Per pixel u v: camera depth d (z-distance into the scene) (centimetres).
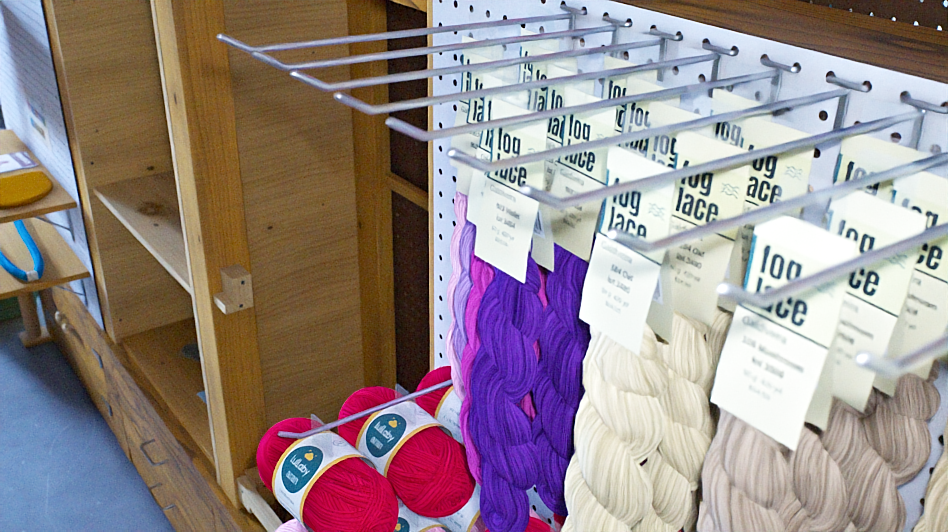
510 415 63.6
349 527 79.3
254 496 193.0
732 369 45.9
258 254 191.0
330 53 183.5
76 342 299.0
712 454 48.3
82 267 261.4
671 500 60.5
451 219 99.3
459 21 88.8
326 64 58.3
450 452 85.9
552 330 65.4
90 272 259.1
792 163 55.1
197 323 189.1
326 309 206.7
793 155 54.9
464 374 70.9
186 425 224.6
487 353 63.1
